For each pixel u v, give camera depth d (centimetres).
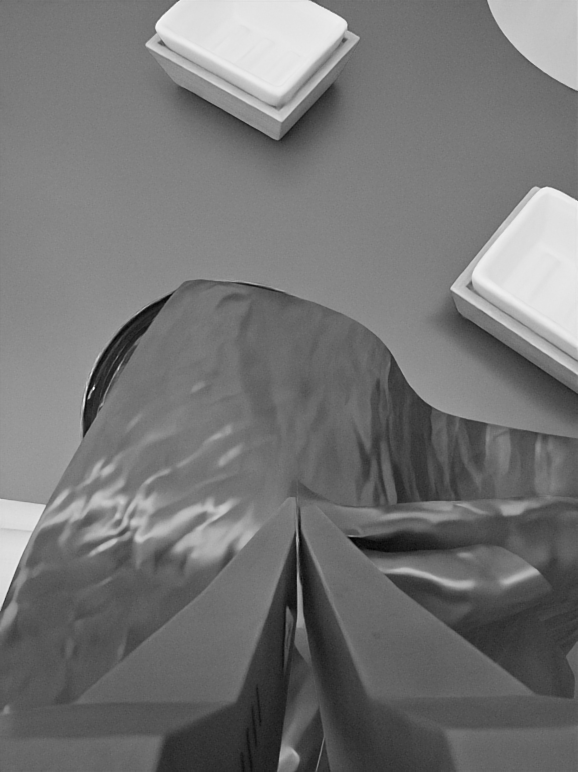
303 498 10.5
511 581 10.8
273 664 7.4
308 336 26.4
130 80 42.3
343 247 37.2
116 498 19.7
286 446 22.2
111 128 40.7
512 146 40.2
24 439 32.5
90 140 40.3
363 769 5.8
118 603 19.1
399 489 24.9
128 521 19.5
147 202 38.4
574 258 34.0
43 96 41.7
